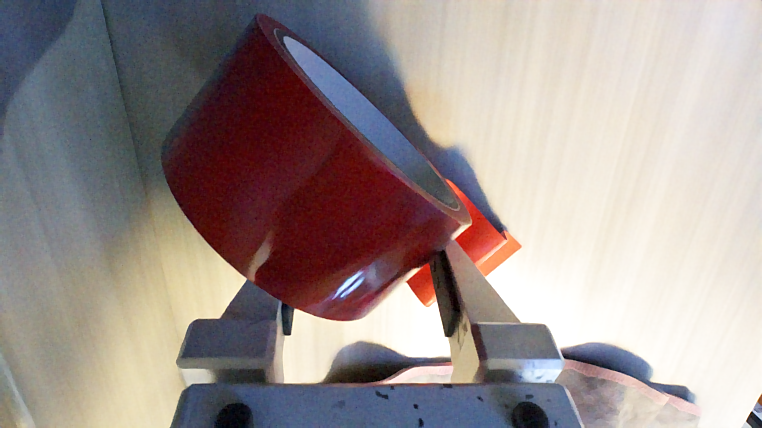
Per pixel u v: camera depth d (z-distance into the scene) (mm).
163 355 177
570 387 198
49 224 111
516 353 86
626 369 210
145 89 146
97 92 131
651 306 194
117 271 143
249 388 72
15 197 100
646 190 168
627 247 180
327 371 205
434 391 74
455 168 162
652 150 161
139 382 157
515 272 183
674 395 214
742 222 176
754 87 152
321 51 143
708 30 143
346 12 138
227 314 92
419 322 194
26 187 103
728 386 217
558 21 141
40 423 108
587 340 201
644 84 151
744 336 203
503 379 87
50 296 112
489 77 148
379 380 208
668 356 207
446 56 145
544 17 140
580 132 157
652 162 163
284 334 105
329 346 198
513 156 161
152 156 157
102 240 134
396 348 200
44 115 109
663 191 169
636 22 142
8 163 98
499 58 145
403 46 143
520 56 145
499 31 142
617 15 141
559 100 152
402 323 194
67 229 118
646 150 161
